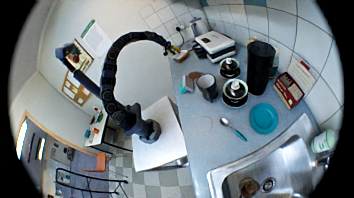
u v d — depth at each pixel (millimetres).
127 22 700
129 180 1113
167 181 937
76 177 1694
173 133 511
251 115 275
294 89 167
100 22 598
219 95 407
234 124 302
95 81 1099
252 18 279
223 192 175
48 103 671
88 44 711
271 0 103
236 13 363
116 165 1427
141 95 1461
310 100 109
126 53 946
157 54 1034
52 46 430
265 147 189
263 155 179
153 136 504
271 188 125
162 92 1484
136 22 725
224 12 461
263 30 262
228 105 335
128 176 1174
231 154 245
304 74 116
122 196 898
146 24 764
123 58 980
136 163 480
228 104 342
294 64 157
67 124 1003
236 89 293
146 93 1447
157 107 699
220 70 461
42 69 492
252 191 160
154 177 1036
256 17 249
